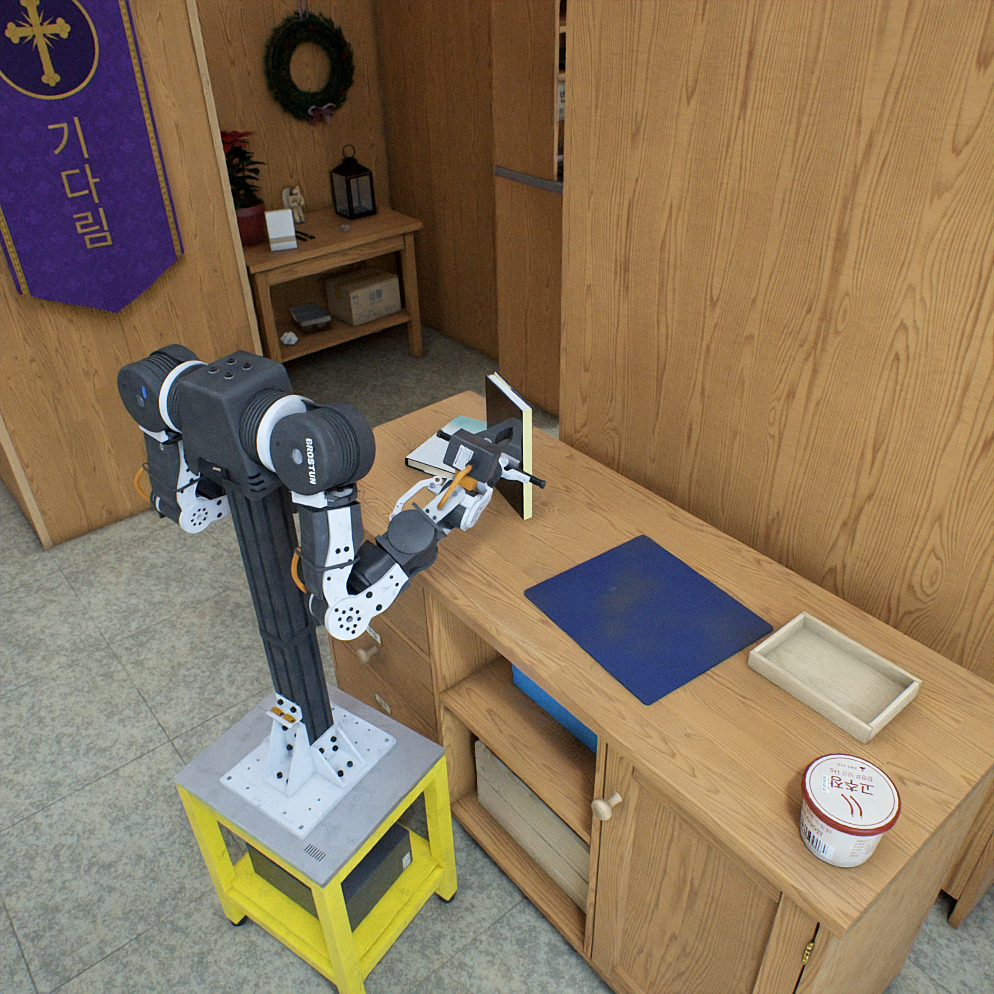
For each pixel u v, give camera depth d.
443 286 4.046
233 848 1.929
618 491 1.710
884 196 1.285
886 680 1.275
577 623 1.395
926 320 1.307
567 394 2.055
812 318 1.460
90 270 2.545
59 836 1.963
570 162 1.759
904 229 1.280
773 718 1.230
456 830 1.954
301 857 1.385
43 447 2.708
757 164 1.429
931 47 1.157
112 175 2.457
